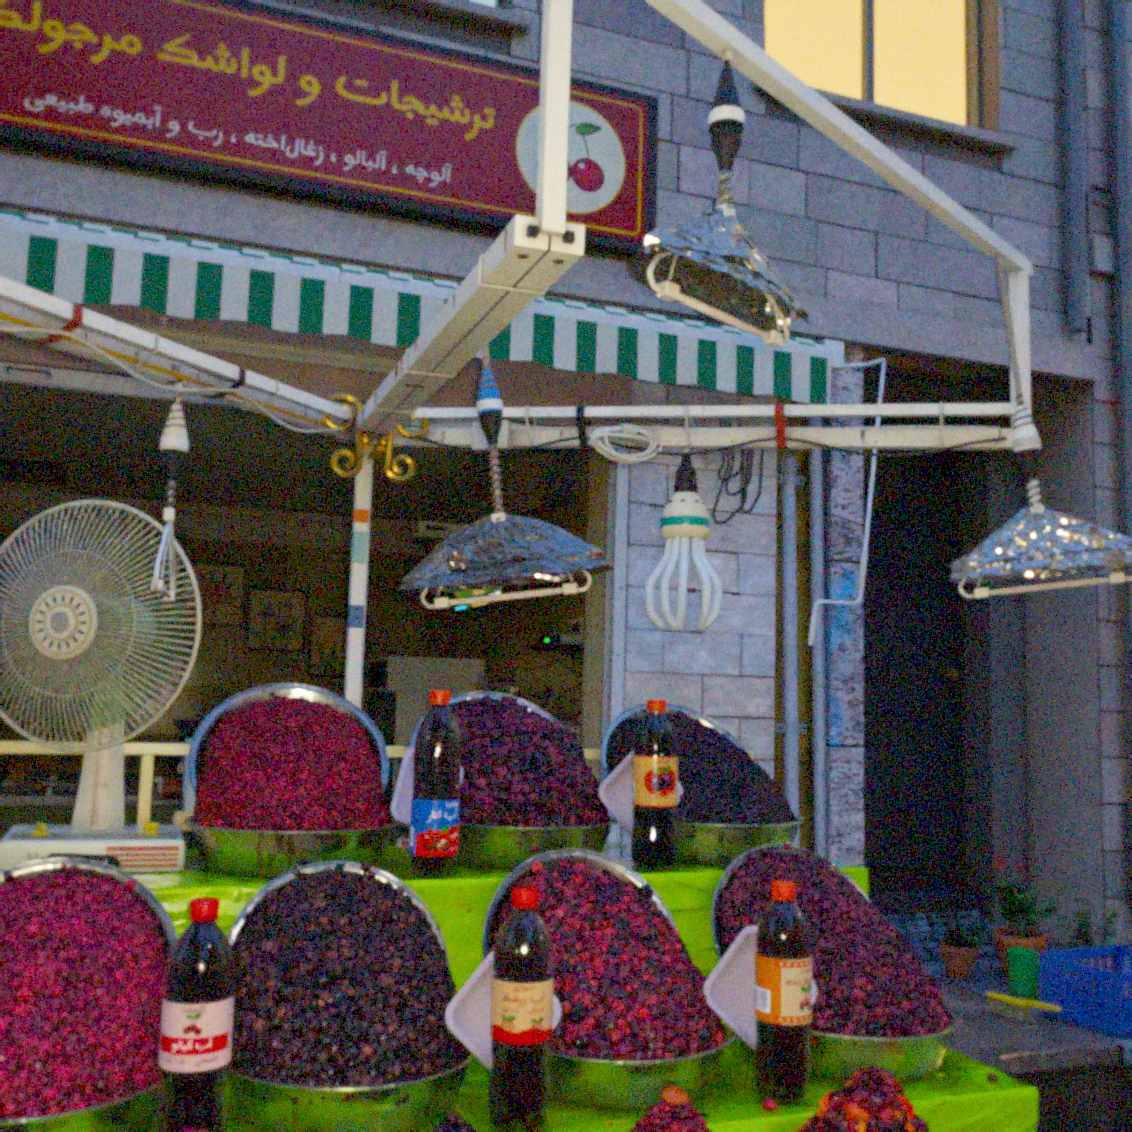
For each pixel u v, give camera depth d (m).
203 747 2.237
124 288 3.449
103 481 6.850
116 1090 1.430
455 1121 1.328
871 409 2.065
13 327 1.511
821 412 2.096
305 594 7.797
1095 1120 3.515
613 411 2.239
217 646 7.581
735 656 4.330
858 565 4.576
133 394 3.647
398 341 3.738
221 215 3.757
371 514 7.804
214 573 7.602
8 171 3.537
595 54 4.356
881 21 5.157
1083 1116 3.500
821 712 4.481
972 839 5.307
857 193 4.735
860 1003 1.831
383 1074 1.517
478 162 4.052
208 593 7.576
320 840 1.926
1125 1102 3.561
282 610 7.736
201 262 3.541
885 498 5.382
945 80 5.281
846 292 4.662
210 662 7.555
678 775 2.346
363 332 3.708
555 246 1.130
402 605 8.053
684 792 2.300
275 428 5.338
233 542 7.683
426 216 3.990
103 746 2.017
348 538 7.963
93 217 3.624
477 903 1.976
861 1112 1.481
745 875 2.128
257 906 1.802
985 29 5.186
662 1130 1.404
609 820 2.285
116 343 1.742
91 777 2.085
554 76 1.134
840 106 4.703
